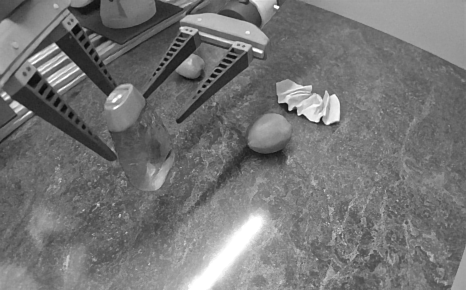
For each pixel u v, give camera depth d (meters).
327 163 0.473
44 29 0.251
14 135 0.522
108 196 0.443
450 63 0.641
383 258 0.379
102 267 0.378
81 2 0.501
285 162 0.476
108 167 0.475
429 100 0.561
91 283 0.364
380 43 0.679
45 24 0.252
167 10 0.706
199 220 0.420
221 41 0.406
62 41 0.291
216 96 0.567
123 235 0.406
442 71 0.621
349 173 0.461
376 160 0.475
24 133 0.524
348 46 0.667
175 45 0.406
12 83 0.223
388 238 0.396
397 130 0.513
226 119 0.532
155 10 0.700
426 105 0.552
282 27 0.714
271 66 0.620
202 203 0.435
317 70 0.612
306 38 0.685
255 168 0.470
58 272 0.371
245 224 0.415
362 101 0.557
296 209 0.427
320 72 0.608
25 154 0.494
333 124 0.522
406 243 0.390
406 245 0.388
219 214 0.425
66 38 0.289
